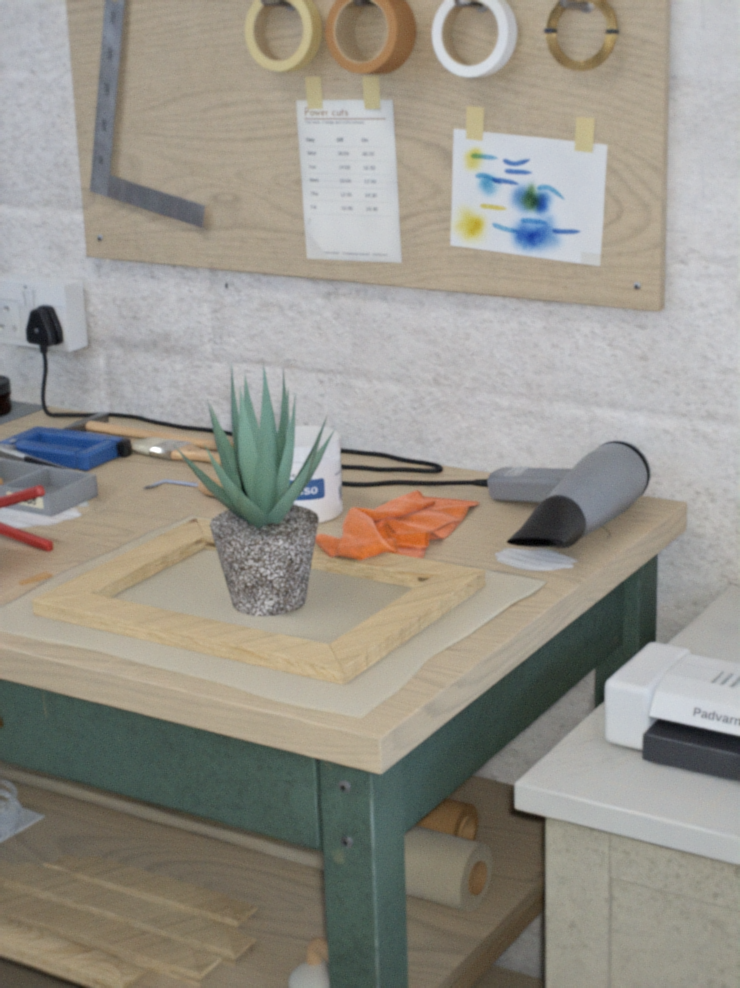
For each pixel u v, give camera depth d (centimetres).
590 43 215.7
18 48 264.1
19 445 251.2
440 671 180.6
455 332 239.4
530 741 252.4
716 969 179.3
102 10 251.5
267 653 181.6
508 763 255.5
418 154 232.1
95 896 223.1
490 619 192.6
